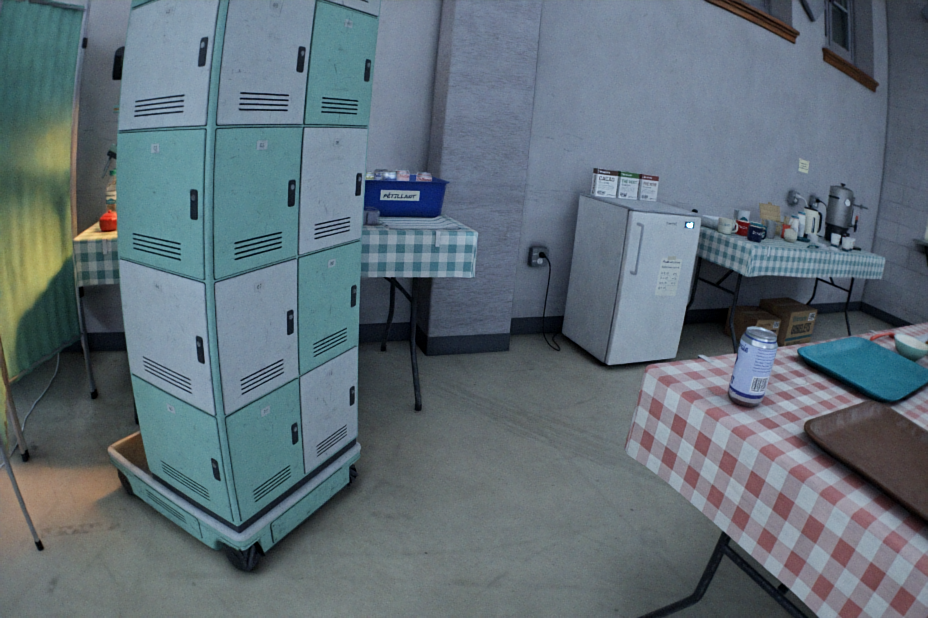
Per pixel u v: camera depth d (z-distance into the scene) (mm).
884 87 3956
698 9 2981
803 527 601
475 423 2215
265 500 1282
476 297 2823
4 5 1017
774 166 3610
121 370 2247
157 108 969
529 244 3085
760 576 841
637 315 2775
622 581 1380
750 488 705
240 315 1108
